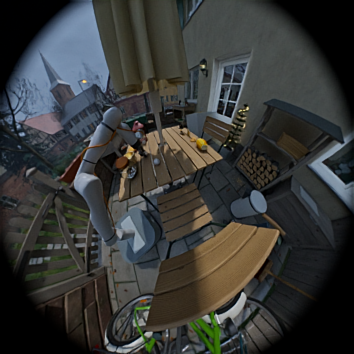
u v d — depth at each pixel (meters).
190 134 0.697
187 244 0.652
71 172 0.471
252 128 0.866
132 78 0.153
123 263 0.492
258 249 0.079
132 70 0.136
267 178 0.640
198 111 2.127
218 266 0.108
